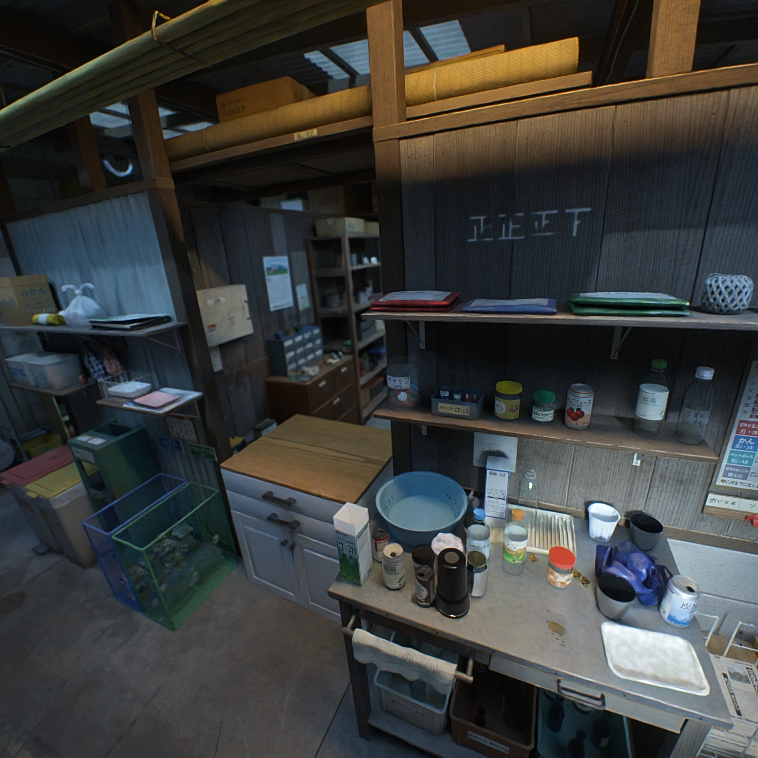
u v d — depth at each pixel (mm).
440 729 1196
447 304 977
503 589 1001
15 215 1978
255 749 1305
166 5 1532
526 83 995
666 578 946
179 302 1669
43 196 3485
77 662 1627
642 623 877
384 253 1203
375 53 1012
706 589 1147
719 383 953
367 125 1201
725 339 916
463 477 1378
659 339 978
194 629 1772
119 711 1434
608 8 1561
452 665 877
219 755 1290
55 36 1450
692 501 1078
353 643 962
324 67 2191
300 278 3213
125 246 1701
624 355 1026
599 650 827
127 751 1304
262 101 1563
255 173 1836
